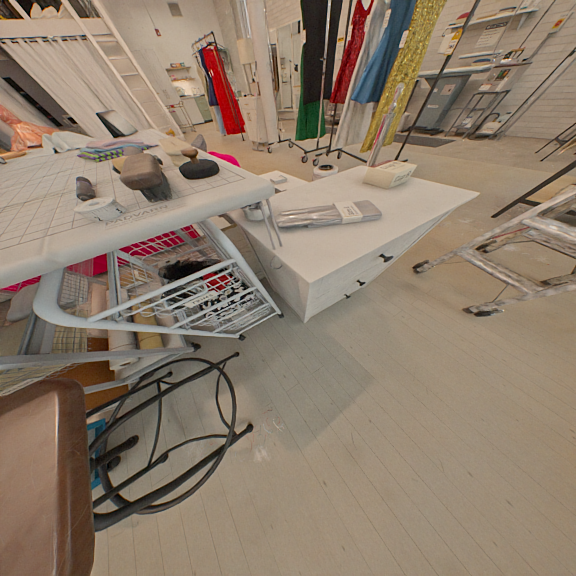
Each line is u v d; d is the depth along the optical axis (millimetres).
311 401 725
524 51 2232
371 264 497
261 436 666
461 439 615
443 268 1123
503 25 2223
